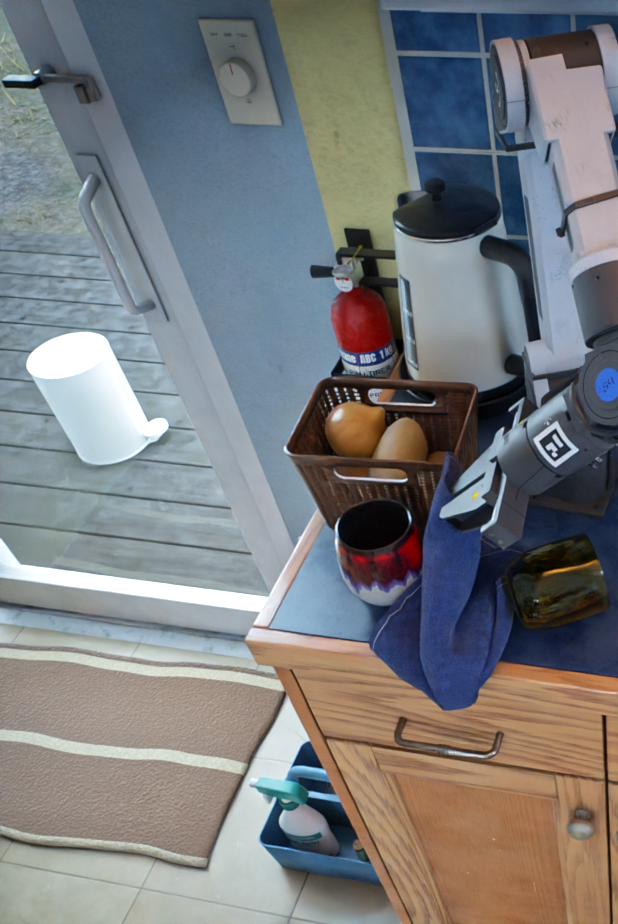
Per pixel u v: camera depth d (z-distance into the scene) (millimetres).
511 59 663
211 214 1230
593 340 673
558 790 1019
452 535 820
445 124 1067
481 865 1250
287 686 963
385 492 911
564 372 861
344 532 873
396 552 836
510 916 1377
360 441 936
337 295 1224
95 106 1146
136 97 1126
